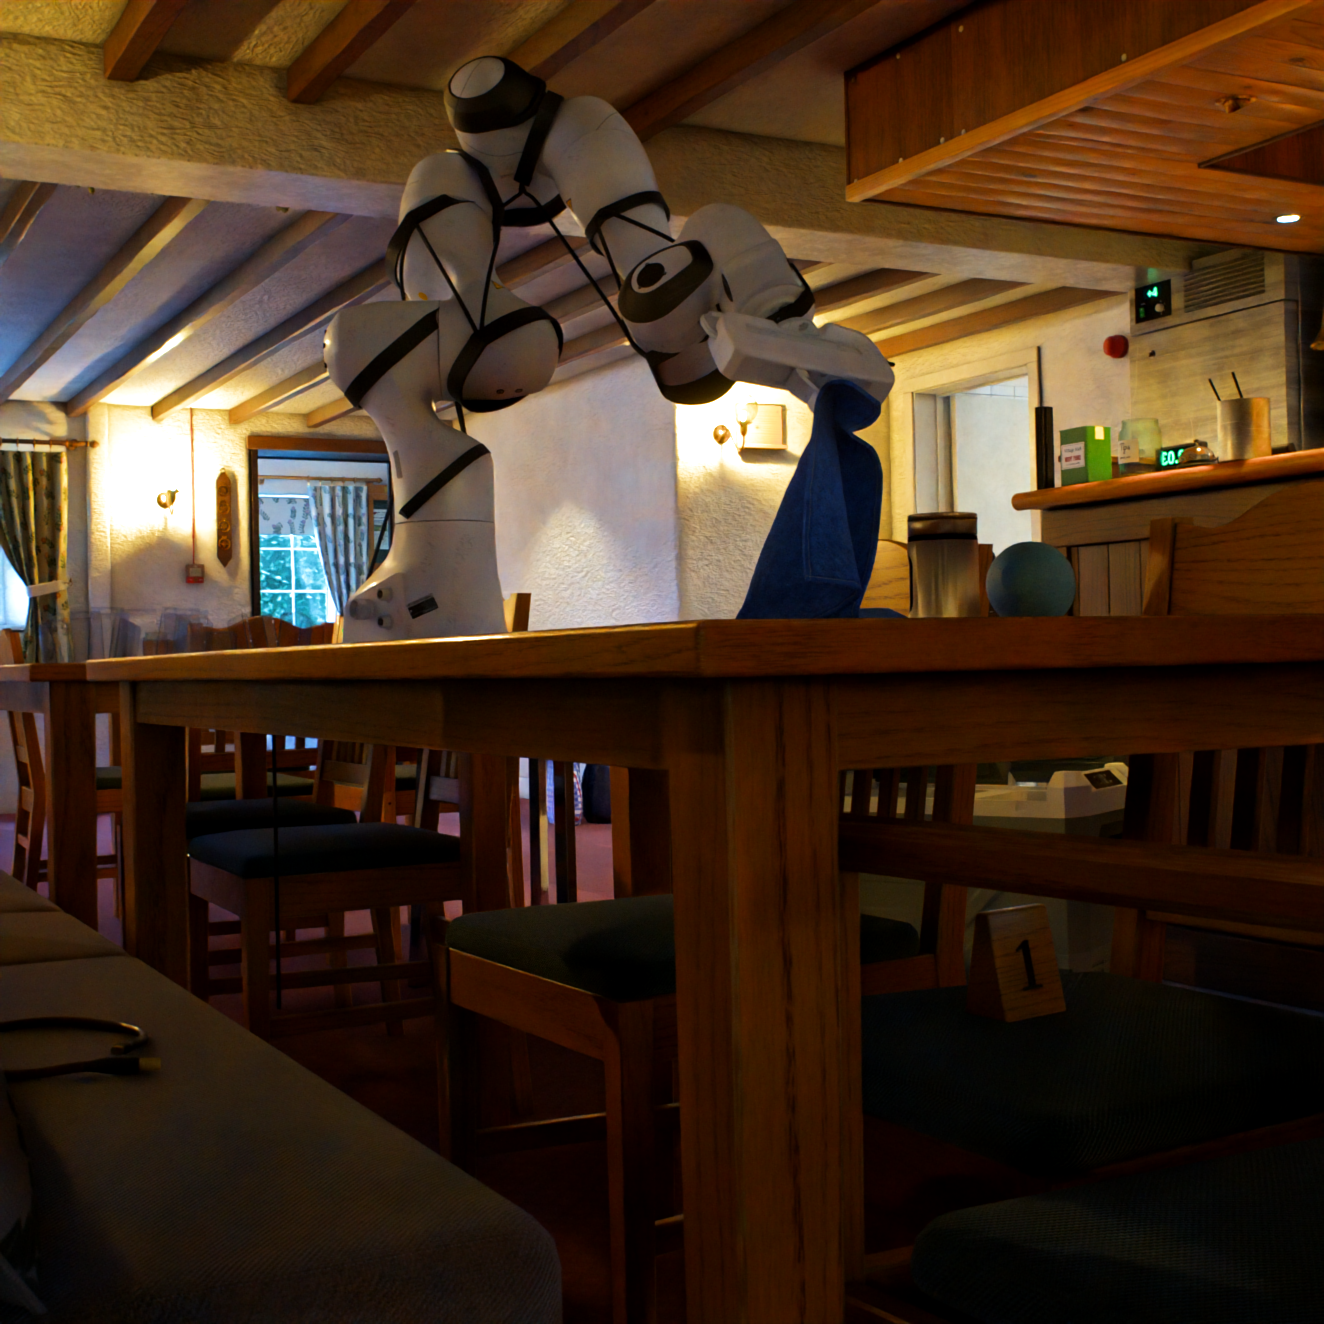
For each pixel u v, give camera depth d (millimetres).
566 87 4605
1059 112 3821
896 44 4332
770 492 8499
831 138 5108
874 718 837
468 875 2710
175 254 6338
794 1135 807
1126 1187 894
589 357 8654
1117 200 4612
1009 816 3214
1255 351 5577
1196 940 3863
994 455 8806
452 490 1935
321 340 8052
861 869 843
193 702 1708
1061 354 7698
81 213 5759
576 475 9204
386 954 3529
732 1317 802
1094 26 3714
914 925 3322
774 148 5078
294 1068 1298
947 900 1863
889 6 4082
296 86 4351
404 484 1948
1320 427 5537
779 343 1766
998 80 3993
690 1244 835
